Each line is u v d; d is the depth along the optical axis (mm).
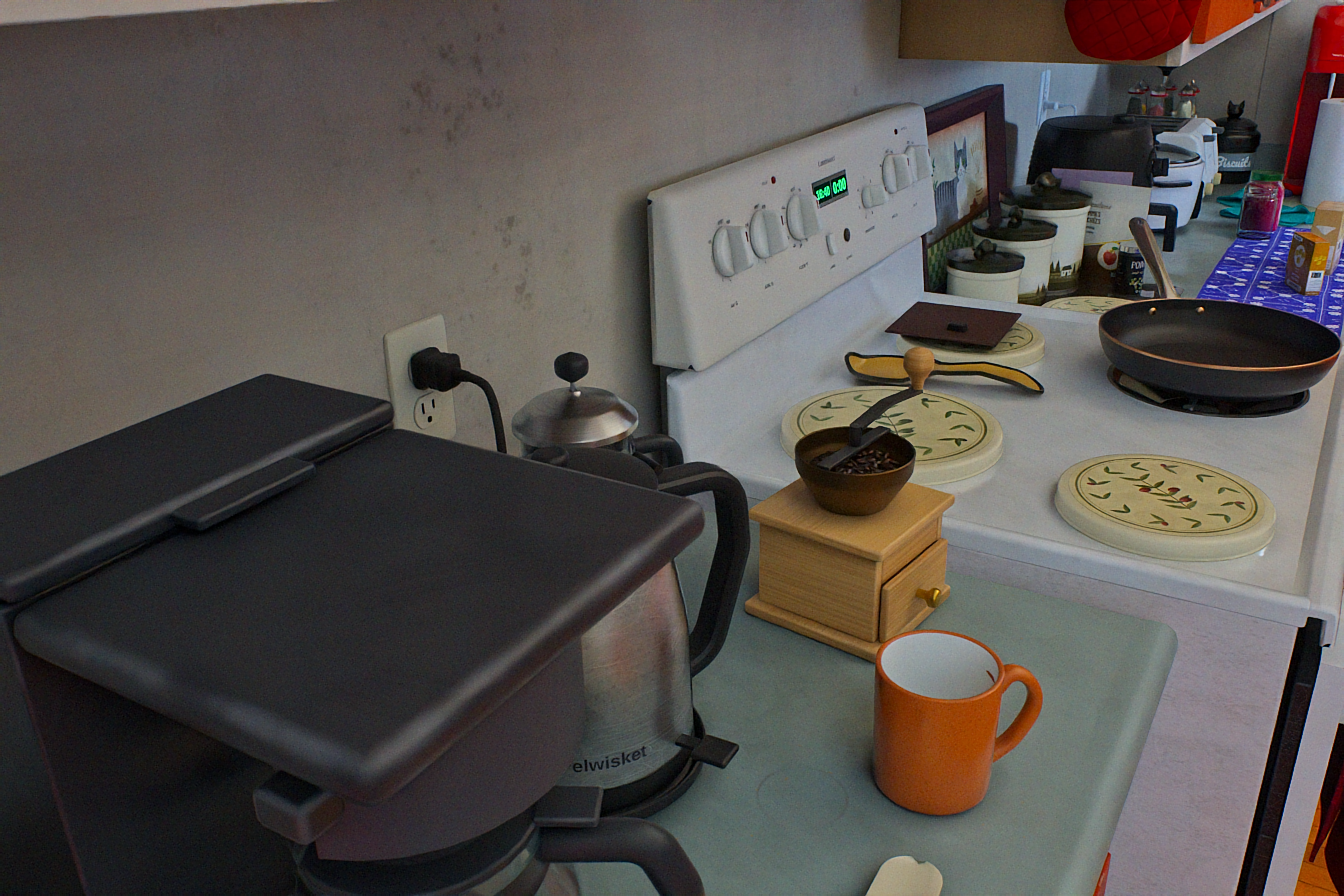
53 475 470
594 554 426
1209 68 2966
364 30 835
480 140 966
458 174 951
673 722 758
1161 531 1064
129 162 697
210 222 754
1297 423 1339
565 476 488
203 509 445
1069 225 1992
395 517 457
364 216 870
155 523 439
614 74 1115
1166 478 1166
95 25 663
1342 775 1108
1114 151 2125
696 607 1008
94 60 666
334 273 855
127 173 697
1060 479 1173
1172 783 1087
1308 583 998
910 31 1715
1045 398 1428
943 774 743
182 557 431
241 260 781
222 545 439
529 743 416
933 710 723
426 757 336
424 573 415
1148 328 1558
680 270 1167
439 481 487
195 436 504
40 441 682
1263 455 1260
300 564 424
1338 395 1401
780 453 1294
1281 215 2530
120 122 687
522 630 380
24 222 649
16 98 632
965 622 977
